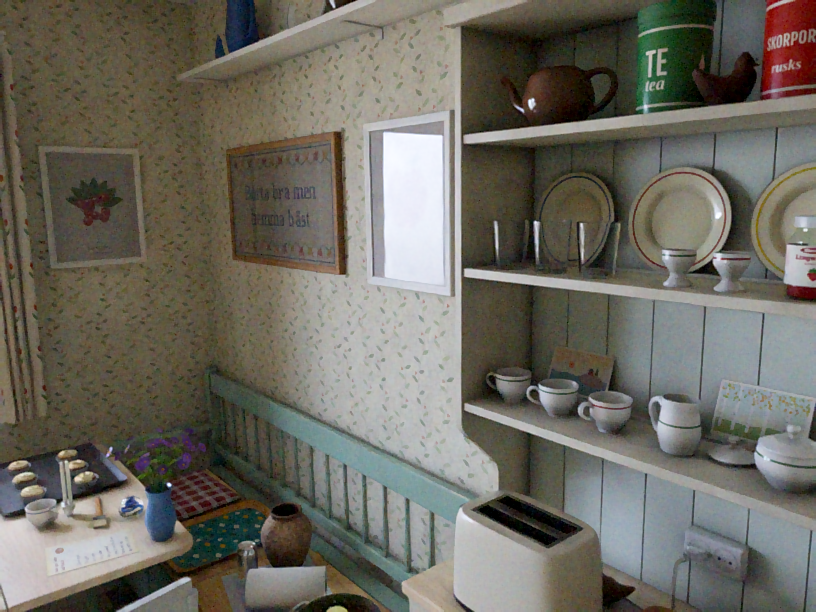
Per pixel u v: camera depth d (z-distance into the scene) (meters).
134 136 2.623
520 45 1.330
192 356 2.884
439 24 1.598
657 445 1.096
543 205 1.367
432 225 1.676
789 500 0.894
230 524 2.377
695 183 1.118
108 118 2.554
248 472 2.652
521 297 1.422
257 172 2.386
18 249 2.265
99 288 2.604
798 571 1.073
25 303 2.287
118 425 2.712
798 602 1.078
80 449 2.367
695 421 1.035
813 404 1.022
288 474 2.506
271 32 2.228
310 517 2.282
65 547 1.706
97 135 2.535
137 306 2.707
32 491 1.963
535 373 1.463
